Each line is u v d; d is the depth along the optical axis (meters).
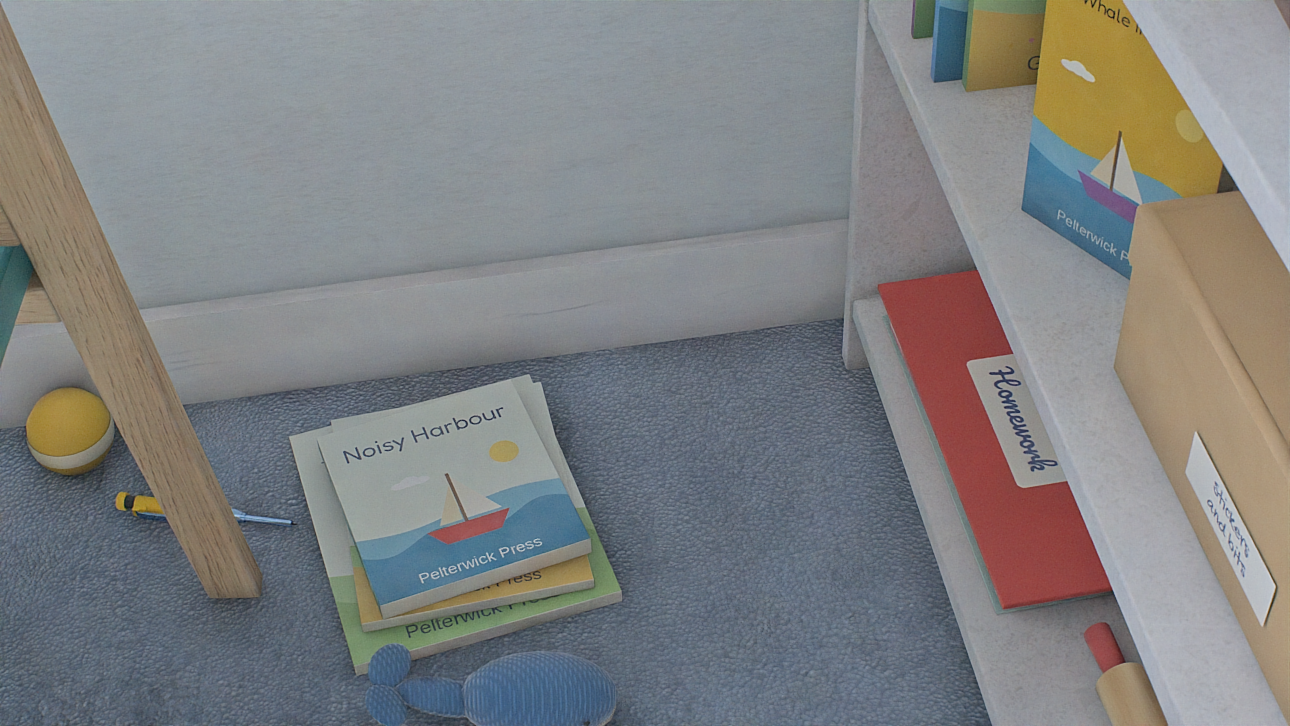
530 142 1.425
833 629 1.340
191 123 1.365
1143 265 0.936
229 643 1.350
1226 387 0.852
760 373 1.533
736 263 1.519
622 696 1.305
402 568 1.348
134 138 1.366
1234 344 0.861
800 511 1.423
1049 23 1.019
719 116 1.435
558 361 1.553
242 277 1.471
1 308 0.981
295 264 1.470
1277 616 0.834
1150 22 0.776
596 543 1.392
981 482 1.285
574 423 1.500
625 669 1.322
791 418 1.495
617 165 1.452
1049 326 1.040
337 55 1.345
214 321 1.477
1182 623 0.886
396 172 1.425
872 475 1.447
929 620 1.342
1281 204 0.675
